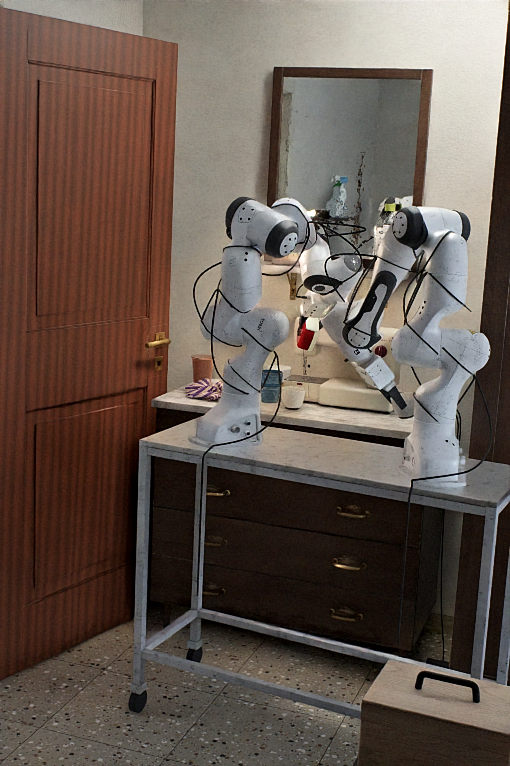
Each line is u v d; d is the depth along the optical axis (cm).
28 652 339.1
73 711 315.7
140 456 301.8
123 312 354.3
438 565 377.5
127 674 340.5
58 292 327.0
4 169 301.3
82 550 354.1
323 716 320.0
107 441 356.4
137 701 314.5
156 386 373.1
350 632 345.7
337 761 295.7
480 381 304.3
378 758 210.6
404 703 209.0
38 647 342.6
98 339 344.6
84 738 301.1
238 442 299.5
